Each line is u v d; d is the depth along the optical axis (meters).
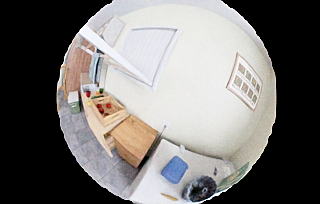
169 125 0.598
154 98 0.594
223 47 0.331
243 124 0.368
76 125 0.399
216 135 0.482
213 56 0.382
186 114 0.535
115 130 0.461
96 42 0.069
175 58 0.473
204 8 0.212
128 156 0.487
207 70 0.421
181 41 0.426
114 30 0.467
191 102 0.504
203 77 0.442
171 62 0.489
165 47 0.463
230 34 0.256
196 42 0.394
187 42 0.415
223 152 0.476
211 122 0.481
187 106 0.520
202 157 0.422
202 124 0.508
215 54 0.372
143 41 0.503
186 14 0.325
